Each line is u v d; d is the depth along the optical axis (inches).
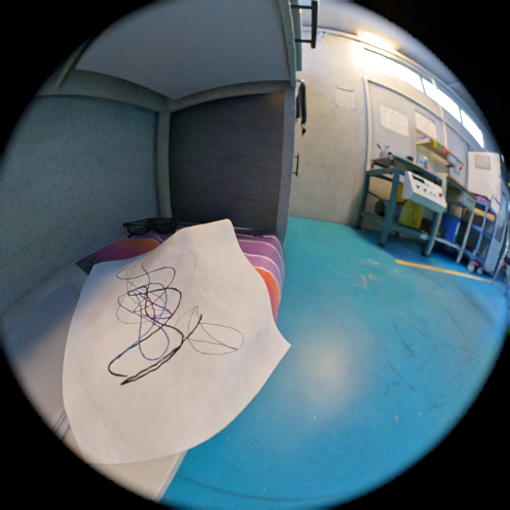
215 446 4.51
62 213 6.84
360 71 26.78
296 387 9.04
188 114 15.19
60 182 5.77
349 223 62.13
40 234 4.71
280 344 7.35
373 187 52.15
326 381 9.16
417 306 15.12
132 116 10.58
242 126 14.89
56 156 4.30
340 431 4.82
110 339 3.65
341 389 8.18
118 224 14.05
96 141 7.94
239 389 3.90
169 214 20.49
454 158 19.31
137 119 11.48
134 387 2.61
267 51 5.13
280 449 4.41
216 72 7.91
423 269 25.98
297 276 24.03
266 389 9.02
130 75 4.70
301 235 43.24
